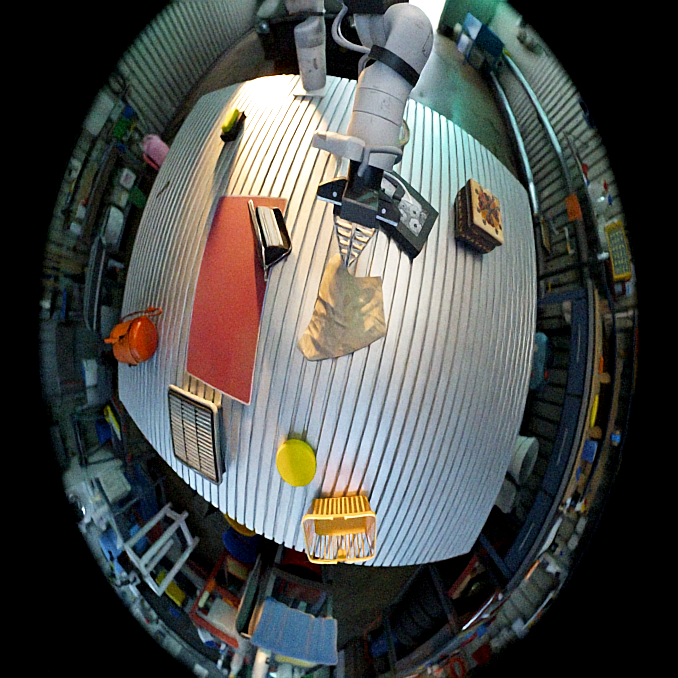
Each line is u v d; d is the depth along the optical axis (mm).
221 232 397
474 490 379
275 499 380
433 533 375
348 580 1045
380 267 397
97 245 400
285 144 408
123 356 287
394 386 389
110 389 968
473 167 409
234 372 387
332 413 388
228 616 490
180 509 1054
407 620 644
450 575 832
